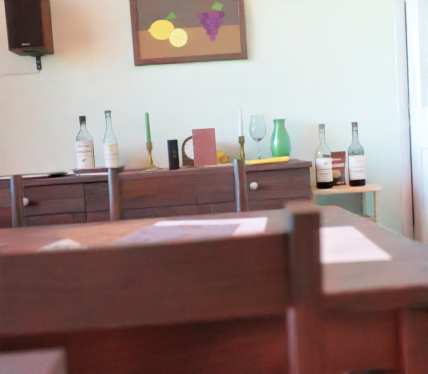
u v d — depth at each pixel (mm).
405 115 2809
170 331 685
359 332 691
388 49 2793
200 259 516
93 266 509
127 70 2766
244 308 526
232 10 2738
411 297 634
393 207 2858
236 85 2787
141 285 512
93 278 509
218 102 2791
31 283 511
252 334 688
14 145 2780
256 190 2416
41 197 2393
